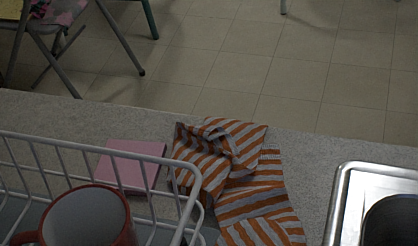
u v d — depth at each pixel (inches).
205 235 22.69
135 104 83.10
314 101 79.36
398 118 75.20
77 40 96.83
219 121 27.48
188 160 25.20
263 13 96.56
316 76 83.19
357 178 24.11
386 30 89.35
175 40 93.67
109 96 85.08
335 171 24.59
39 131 28.61
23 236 18.65
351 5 95.41
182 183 24.42
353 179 24.09
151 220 23.53
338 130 74.82
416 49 85.15
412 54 84.41
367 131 74.12
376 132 73.81
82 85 87.72
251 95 81.73
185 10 99.92
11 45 97.95
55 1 71.44
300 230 22.10
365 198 23.32
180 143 26.30
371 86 80.31
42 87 88.46
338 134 74.30
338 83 81.54
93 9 103.55
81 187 19.38
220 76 85.62
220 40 92.29
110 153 19.93
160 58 90.54
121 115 28.81
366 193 23.49
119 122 28.44
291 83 82.67
